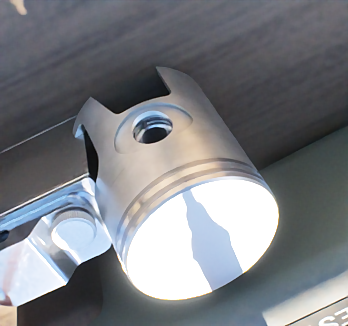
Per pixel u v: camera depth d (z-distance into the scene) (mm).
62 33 192
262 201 177
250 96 215
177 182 166
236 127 221
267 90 215
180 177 167
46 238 188
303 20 203
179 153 172
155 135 188
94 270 225
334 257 190
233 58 206
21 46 192
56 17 189
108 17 192
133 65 202
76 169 190
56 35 192
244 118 220
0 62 194
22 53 194
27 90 201
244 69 209
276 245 200
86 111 196
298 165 215
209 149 174
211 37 201
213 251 182
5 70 196
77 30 192
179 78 198
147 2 191
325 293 190
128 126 185
